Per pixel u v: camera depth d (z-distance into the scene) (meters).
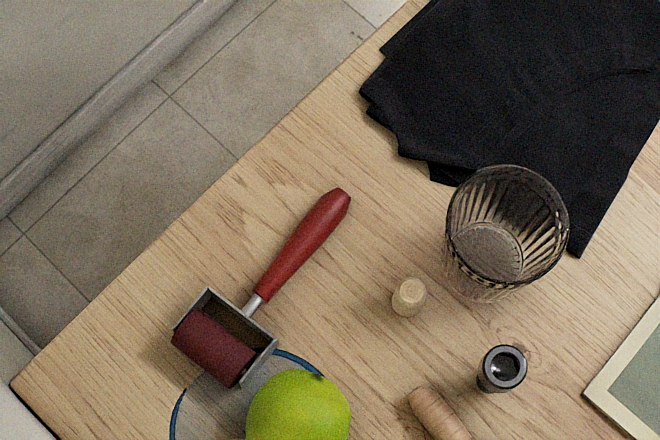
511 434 0.767
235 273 0.797
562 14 0.850
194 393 0.772
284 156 0.824
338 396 0.725
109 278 1.634
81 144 1.694
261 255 0.802
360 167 0.822
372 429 0.767
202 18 1.706
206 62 1.737
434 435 0.751
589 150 0.821
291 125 0.831
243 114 1.713
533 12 0.850
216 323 0.756
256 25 1.757
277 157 0.823
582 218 0.810
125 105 1.714
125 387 0.772
